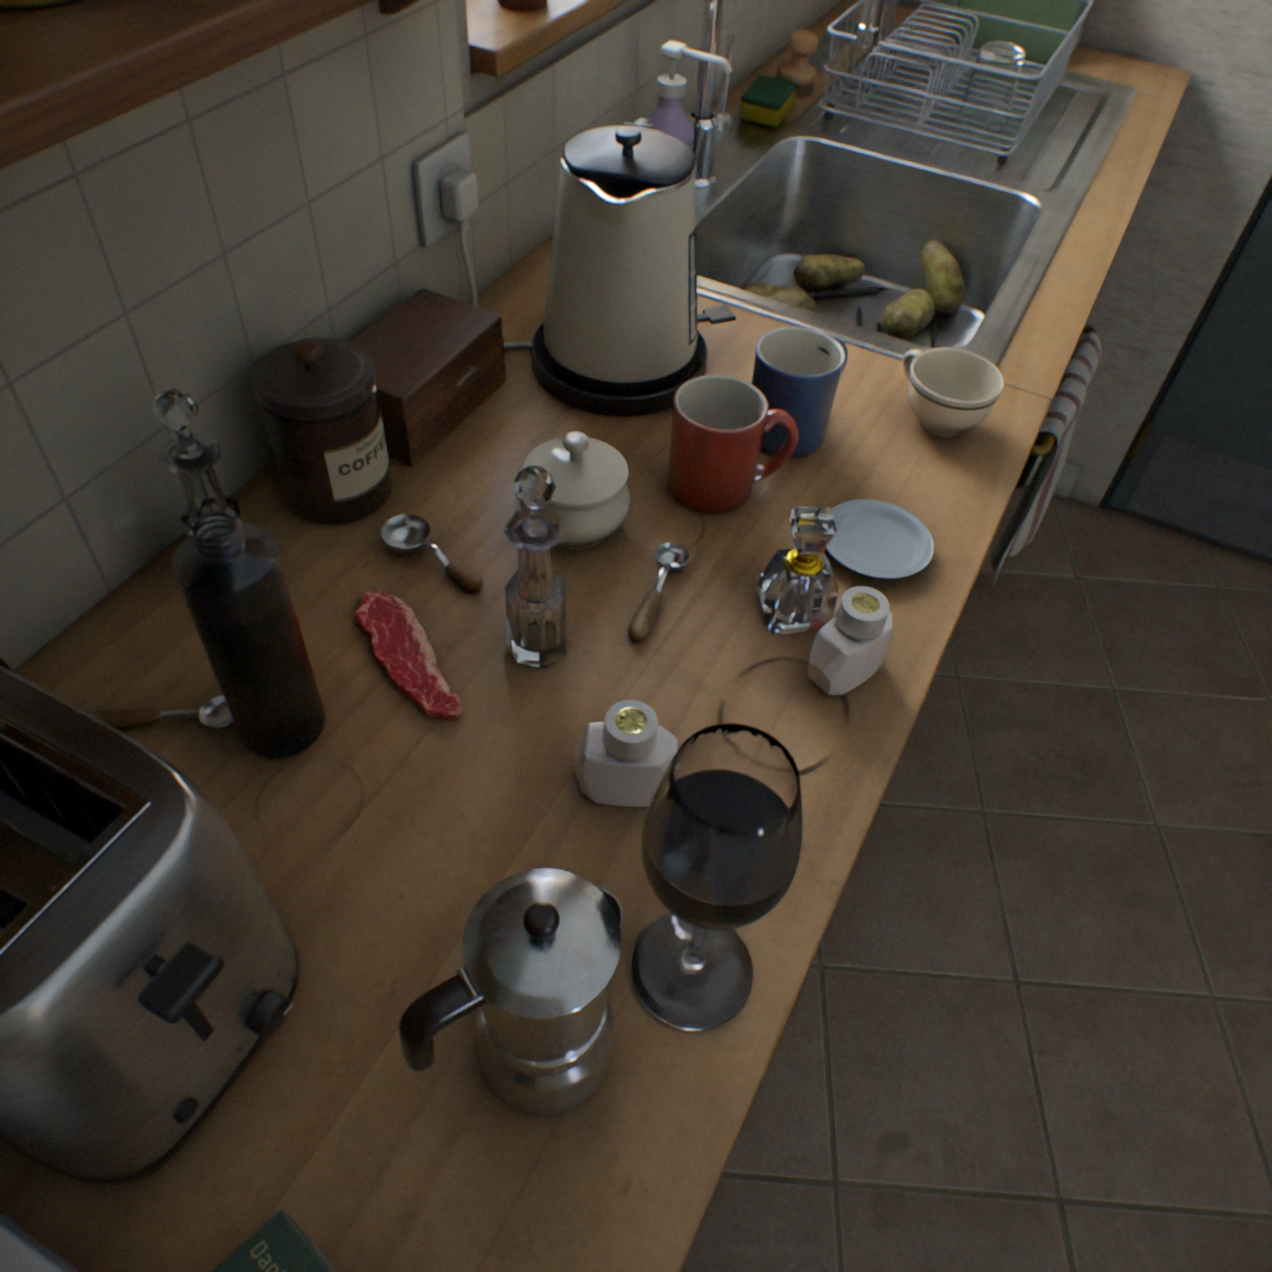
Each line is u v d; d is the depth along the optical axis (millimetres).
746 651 816
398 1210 545
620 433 992
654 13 1253
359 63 843
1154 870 1730
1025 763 1863
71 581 782
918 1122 1445
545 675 790
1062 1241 1355
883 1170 1401
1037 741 1897
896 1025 1534
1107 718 1941
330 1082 586
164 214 729
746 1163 1398
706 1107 587
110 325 725
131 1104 495
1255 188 1796
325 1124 571
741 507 930
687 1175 564
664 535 900
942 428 990
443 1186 554
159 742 732
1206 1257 1351
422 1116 577
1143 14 1709
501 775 728
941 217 1440
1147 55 1743
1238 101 1726
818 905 674
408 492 921
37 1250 466
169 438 815
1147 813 1805
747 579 870
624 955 645
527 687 781
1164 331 2026
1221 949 1642
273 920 566
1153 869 1732
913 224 1464
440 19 911
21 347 670
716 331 1118
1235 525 2224
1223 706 1975
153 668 775
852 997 1559
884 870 1705
